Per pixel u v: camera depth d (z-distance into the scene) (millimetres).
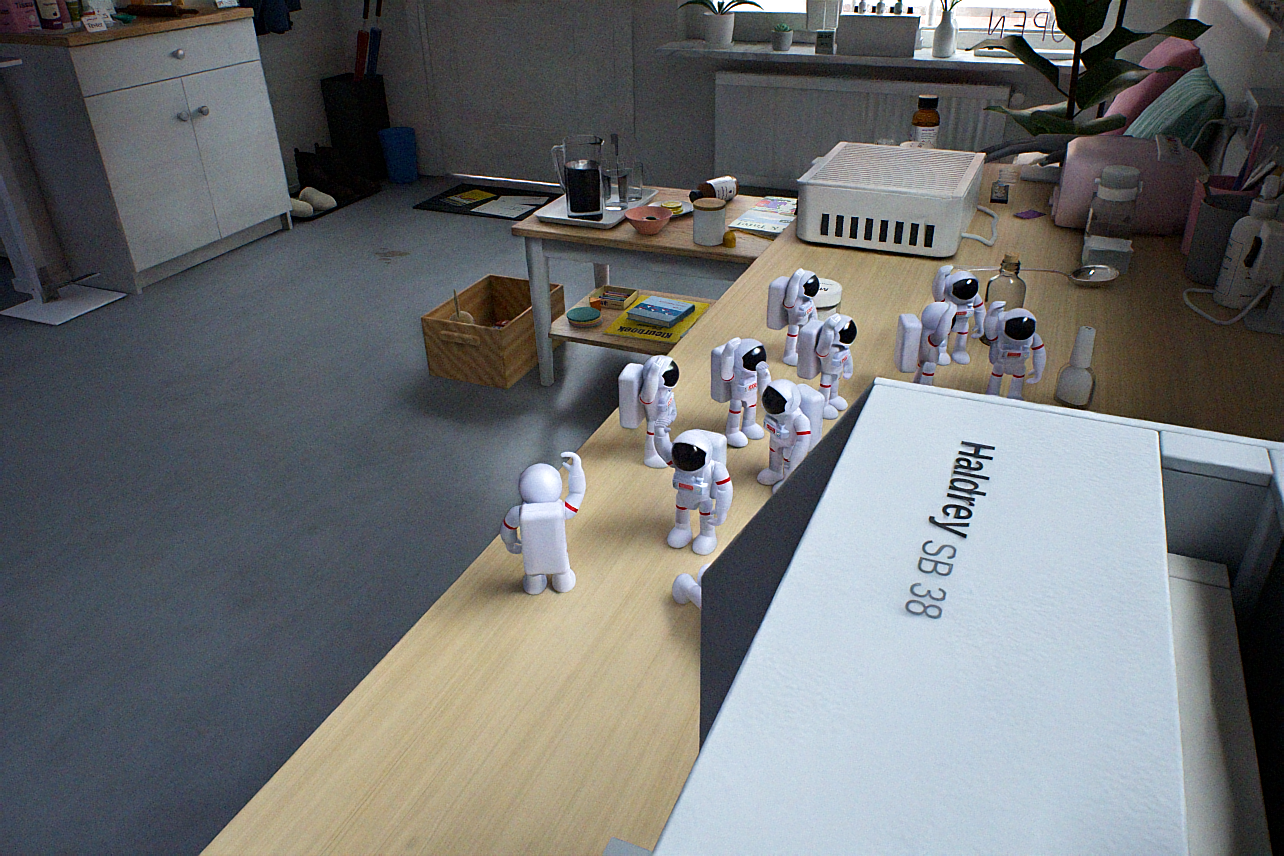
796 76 3611
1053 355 1008
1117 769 175
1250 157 1220
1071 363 893
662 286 3266
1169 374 964
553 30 4024
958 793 171
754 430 866
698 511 771
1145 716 186
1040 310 1113
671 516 766
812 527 243
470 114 4380
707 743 183
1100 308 1114
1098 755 178
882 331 1070
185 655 1728
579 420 2458
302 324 3043
